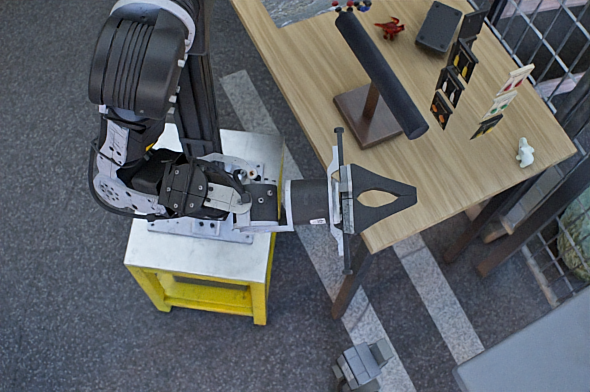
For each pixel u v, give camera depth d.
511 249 1.538
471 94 1.144
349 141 1.087
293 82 1.137
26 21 2.130
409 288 1.748
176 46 0.595
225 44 2.099
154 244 1.281
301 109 1.112
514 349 0.935
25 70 2.031
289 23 1.198
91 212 1.810
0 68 2.034
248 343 1.664
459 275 1.770
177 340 1.658
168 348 1.647
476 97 1.141
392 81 0.947
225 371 1.627
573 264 1.643
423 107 1.125
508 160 1.085
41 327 1.651
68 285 1.709
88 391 1.582
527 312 1.727
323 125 1.099
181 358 1.637
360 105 1.101
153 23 0.638
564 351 0.935
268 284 1.599
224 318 1.691
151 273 1.395
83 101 1.980
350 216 0.695
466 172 1.070
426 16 1.175
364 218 0.692
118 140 0.694
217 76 2.039
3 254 1.738
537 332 0.948
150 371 1.617
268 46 1.172
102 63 0.578
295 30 1.192
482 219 1.470
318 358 1.653
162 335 1.662
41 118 1.947
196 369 1.626
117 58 0.581
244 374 1.626
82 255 1.751
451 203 1.042
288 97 1.122
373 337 1.683
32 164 1.872
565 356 0.931
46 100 1.978
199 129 0.997
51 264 1.734
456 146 1.092
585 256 1.584
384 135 1.076
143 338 1.655
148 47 0.585
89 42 2.089
